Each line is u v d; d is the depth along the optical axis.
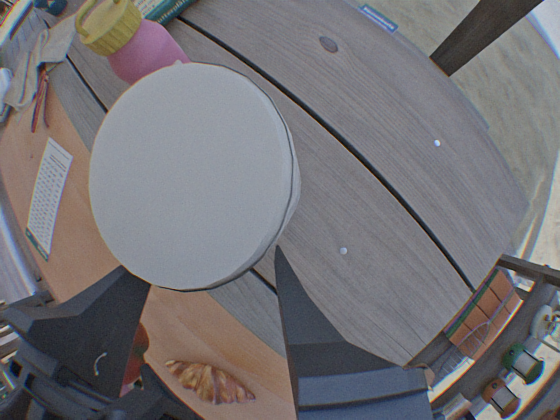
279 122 0.076
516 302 0.720
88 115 0.284
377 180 0.262
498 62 0.897
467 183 0.253
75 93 0.285
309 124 0.264
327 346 0.057
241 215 0.075
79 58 0.283
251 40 0.264
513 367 0.431
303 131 0.265
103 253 0.288
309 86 0.262
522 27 0.834
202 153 0.075
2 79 0.249
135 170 0.078
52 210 0.293
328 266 0.270
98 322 0.073
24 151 0.298
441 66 0.536
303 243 0.271
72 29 0.281
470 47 0.391
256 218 0.075
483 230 0.254
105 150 0.079
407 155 0.258
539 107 0.882
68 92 0.286
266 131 0.073
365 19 0.252
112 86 0.279
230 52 0.284
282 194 0.075
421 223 0.270
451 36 0.414
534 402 0.216
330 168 0.265
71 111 0.287
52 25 0.288
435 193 0.257
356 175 0.263
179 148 0.075
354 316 0.270
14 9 1.189
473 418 0.472
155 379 0.154
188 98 0.074
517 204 0.247
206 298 0.279
